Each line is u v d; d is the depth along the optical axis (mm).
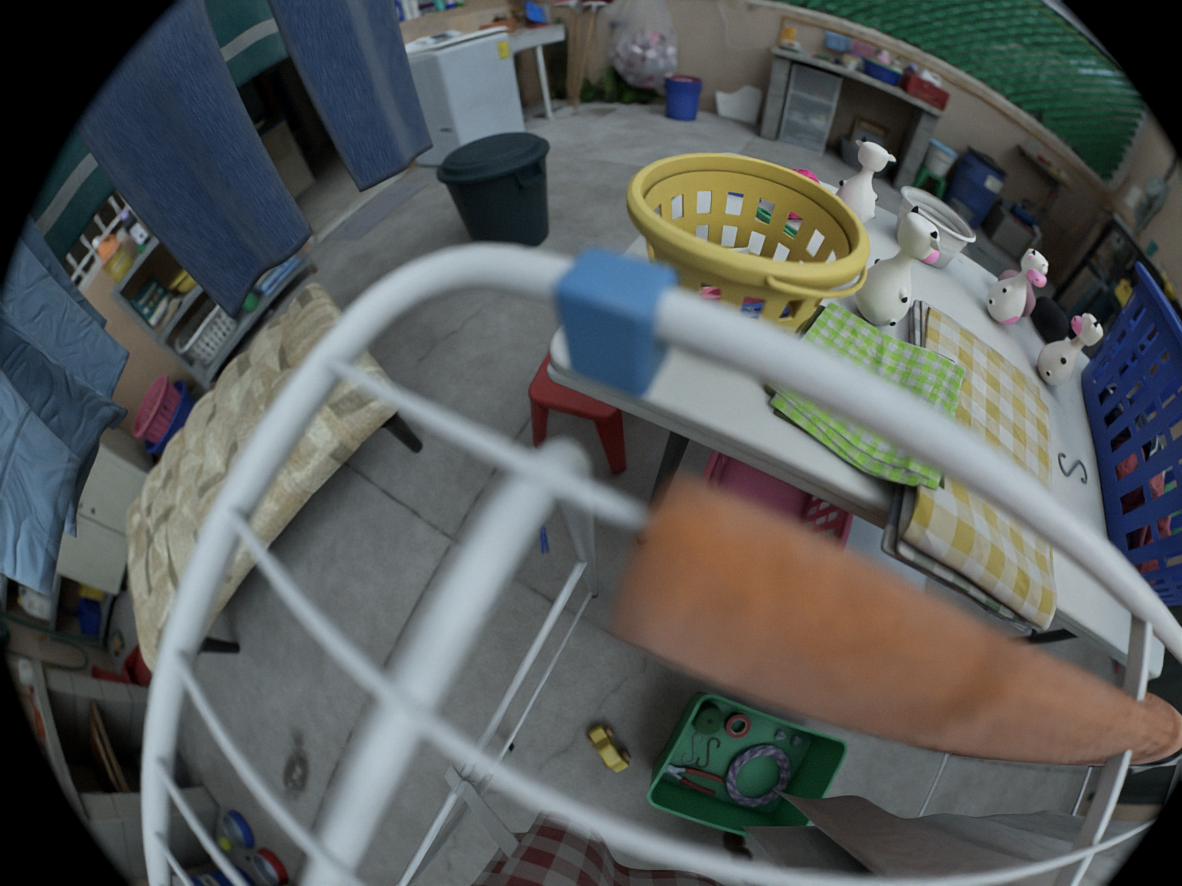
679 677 855
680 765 759
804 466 274
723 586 65
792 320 256
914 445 87
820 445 278
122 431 921
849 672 61
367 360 758
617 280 100
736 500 77
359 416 754
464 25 1527
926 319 310
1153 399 138
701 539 66
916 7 725
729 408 293
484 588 96
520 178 1159
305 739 744
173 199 148
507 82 1702
